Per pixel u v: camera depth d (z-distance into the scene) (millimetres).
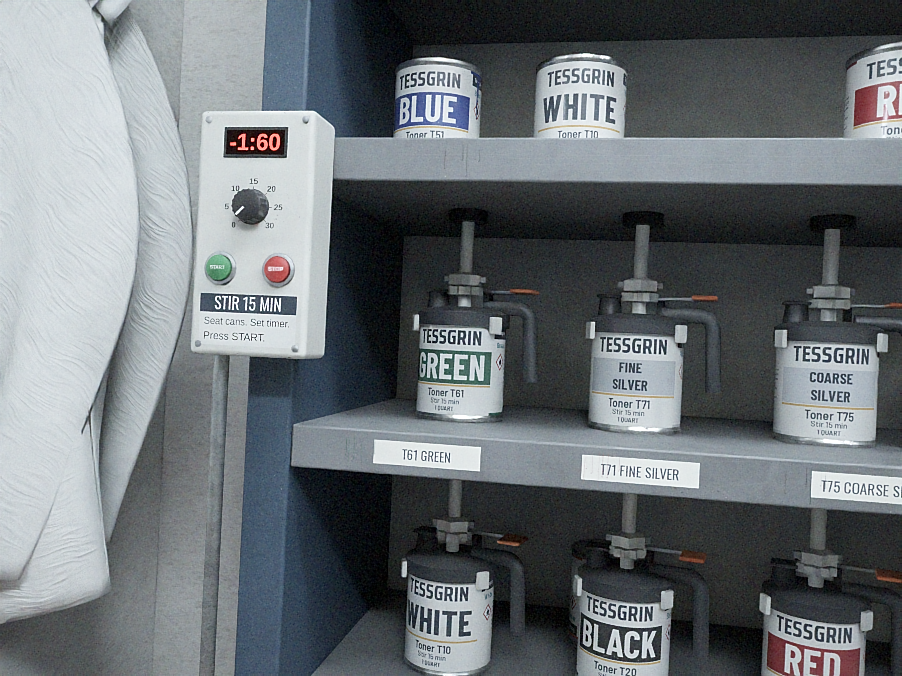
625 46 1231
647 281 956
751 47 1197
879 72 854
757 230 1057
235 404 1368
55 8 920
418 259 1287
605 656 928
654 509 1216
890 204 838
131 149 965
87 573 945
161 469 1393
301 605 911
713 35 1191
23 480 915
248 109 1369
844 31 1154
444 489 1276
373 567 1205
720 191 812
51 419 930
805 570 921
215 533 828
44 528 930
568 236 1204
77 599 942
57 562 932
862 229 1008
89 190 944
